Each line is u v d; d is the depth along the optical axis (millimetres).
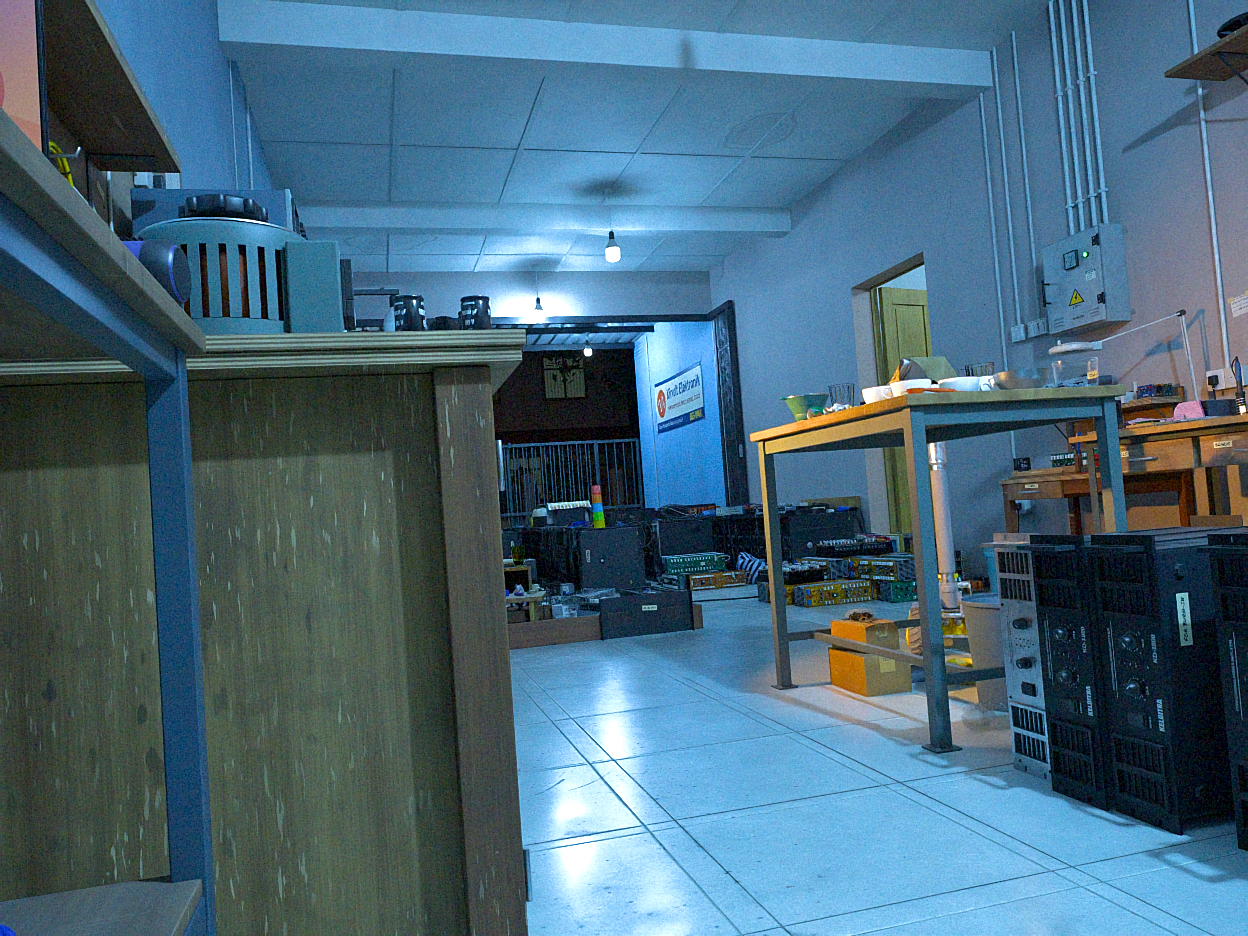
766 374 8697
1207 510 4160
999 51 5309
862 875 1478
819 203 7494
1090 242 4530
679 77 4981
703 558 6887
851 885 1444
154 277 767
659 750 2331
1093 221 4671
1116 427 2325
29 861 988
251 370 1029
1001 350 5448
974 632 2515
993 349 5517
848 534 6989
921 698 2696
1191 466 3383
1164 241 4296
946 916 1316
